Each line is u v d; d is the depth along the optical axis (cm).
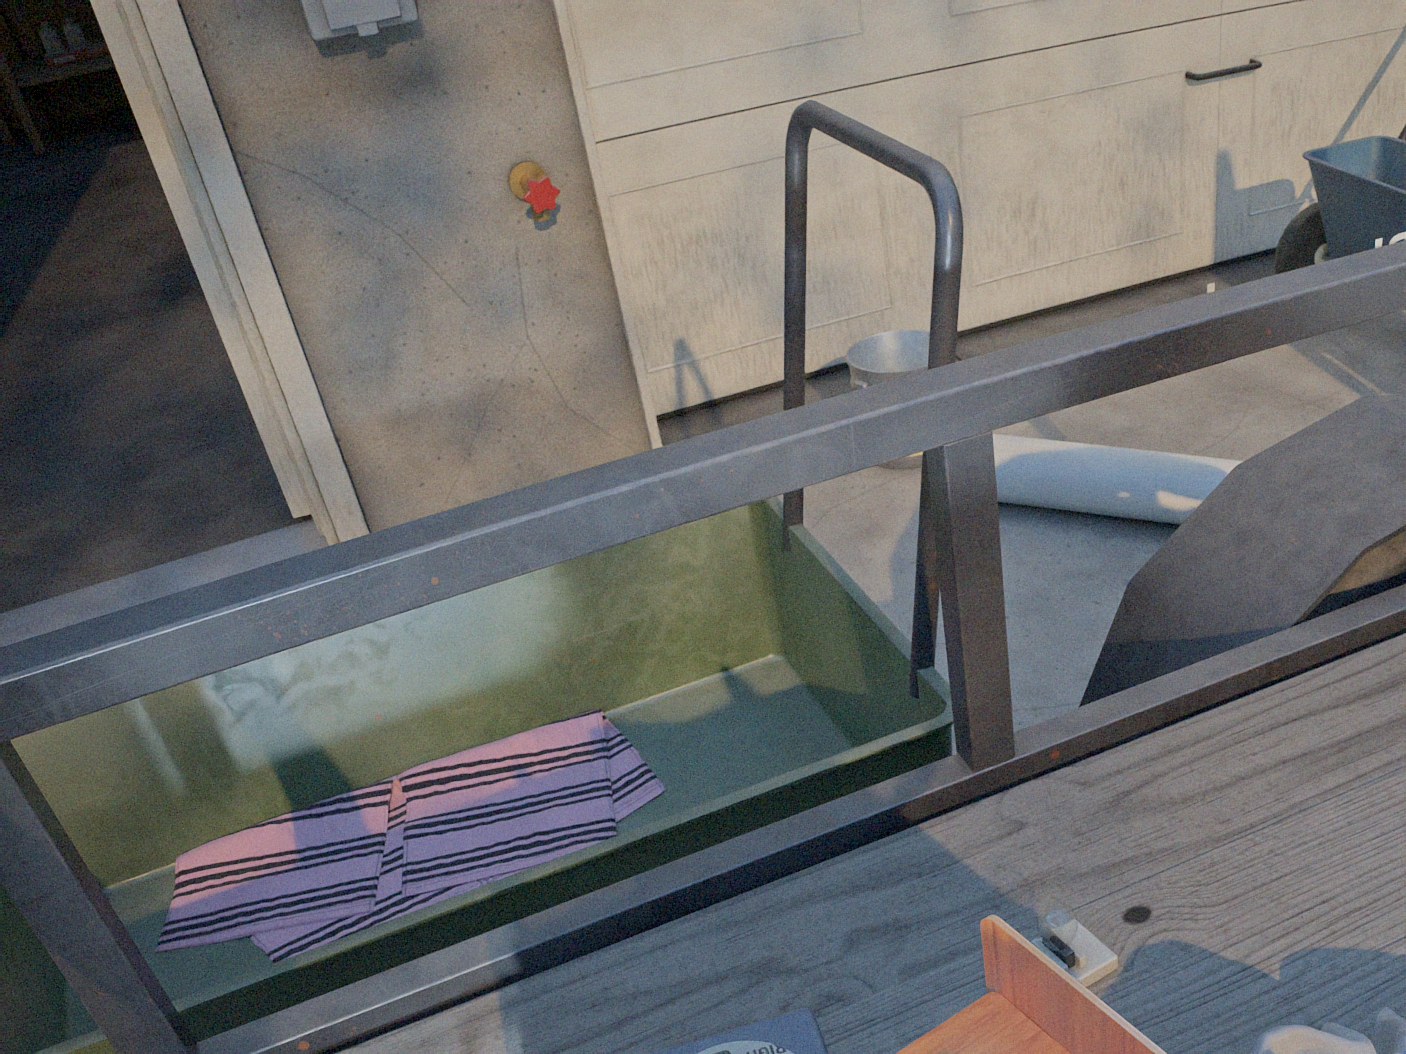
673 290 263.2
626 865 110.4
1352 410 128.9
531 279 231.3
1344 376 268.9
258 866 138.8
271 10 194.2
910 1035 86.7
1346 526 117.6
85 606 239.0
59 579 249.0
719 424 273.8
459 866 136.7
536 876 105.7
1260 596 119.4
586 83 236.4
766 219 263.9
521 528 77.4
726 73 246.0
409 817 143.0
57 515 269.6
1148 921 92.5
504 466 246.6
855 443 84.1
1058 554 226.1
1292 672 113.6
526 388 240.9
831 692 147.8
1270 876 94.8
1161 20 277.3
